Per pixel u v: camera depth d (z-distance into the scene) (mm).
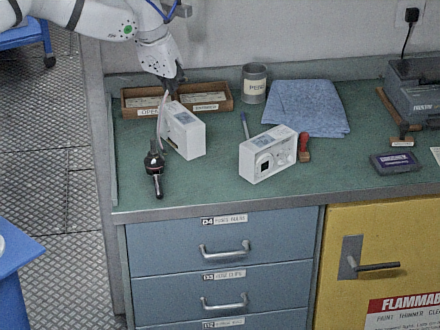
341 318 2023
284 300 1923
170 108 1848
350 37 2107
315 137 1910
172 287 1826
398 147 1875
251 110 2020
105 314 2620
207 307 1841
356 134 1924
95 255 2875
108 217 2345
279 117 1961
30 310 2634
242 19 2017
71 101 3853
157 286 1816
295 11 2029
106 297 2689
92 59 2006
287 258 1832
